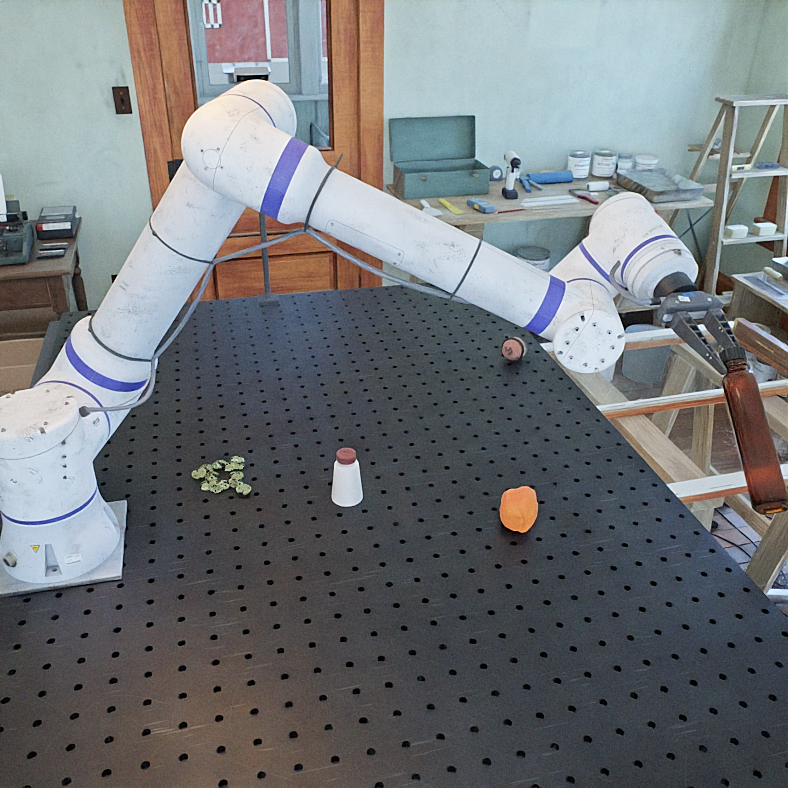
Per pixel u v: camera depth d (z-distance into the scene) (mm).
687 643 1237
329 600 1306
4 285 2932
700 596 1326
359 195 1052
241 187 1034
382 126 3658
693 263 1118
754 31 3939
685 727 1104
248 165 1017
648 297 1146
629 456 1687
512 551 1417
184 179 1187
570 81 3813
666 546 1435
